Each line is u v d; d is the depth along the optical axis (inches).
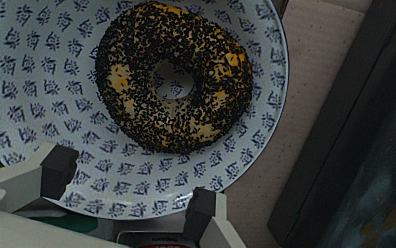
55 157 5.21
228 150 10.58
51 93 9.69
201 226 5.36
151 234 13.09
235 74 8.71
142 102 9.39
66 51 9.58
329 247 11.67
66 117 10.16
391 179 10.72
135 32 8.57
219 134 9.53
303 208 12.88
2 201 4.28
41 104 9.41
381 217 11.47
